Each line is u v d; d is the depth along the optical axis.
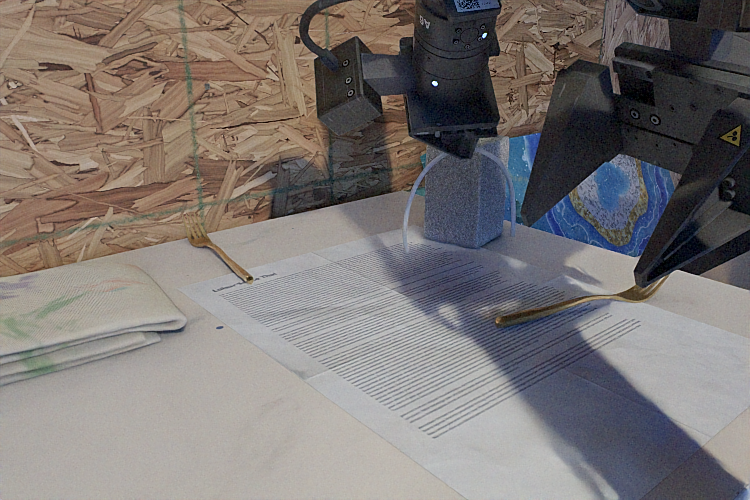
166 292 0.592
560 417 0.406
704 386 0.439
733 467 0.361
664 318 0.537
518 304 0.564
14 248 0.678
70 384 0.445
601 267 0.646
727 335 0.508
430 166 0.648
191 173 0.782
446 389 0.436
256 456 0.371
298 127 0.861
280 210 0.877
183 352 0.486
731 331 0.515
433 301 0.570
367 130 0.937
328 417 0.407
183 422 0.403
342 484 0.349
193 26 0.737
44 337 0.460
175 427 0.398
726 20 0.213
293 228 0.767
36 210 0.682
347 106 0.525
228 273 0.634
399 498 0.339
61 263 0.712
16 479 0.354
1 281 0.552
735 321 0.532
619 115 0.424
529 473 0.356
